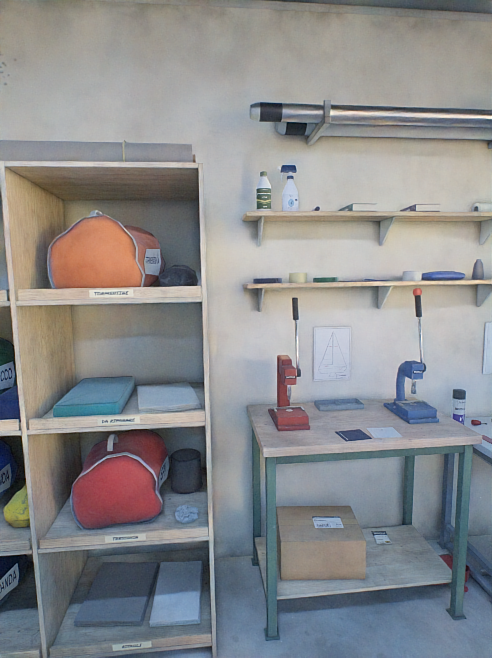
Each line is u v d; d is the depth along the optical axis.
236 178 2.090
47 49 1.928
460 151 2.193
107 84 1.974
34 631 1.768
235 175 2.088
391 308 2.261
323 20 2.040
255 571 2.229
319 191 2.142
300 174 2.121
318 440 1.737
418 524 2.445
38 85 1.943
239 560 2.319
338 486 2.360
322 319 2.228
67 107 1.968
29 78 1.935
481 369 2.363
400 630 1.837
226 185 2.089
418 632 1.825
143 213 2.064
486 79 2.160
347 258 2.201
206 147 2.057
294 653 1.734
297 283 1.992
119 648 1.666
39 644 1.704
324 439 1.747
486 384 2.378
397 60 2.101
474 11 2.117
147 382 2.172
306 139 2.102
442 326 2.305
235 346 2.197
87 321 2.101
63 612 1.838
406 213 2.005
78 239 1.542
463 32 2.118
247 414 2.250
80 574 2.100
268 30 2.019
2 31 1.899
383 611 1.945
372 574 1.960
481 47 2.137
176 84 2.006
